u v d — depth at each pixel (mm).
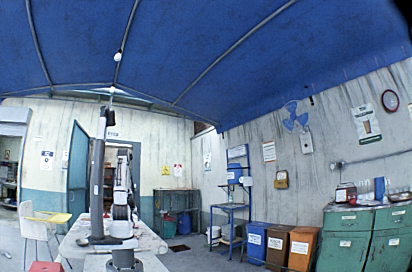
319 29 746
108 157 6324
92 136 2944
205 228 3186
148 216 3222
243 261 1766
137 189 3220
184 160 3897
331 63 1020
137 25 1182
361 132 901
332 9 490
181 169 3811
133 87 2218
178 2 912
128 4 918
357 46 627
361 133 902
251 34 1119
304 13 689
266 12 844
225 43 1300
